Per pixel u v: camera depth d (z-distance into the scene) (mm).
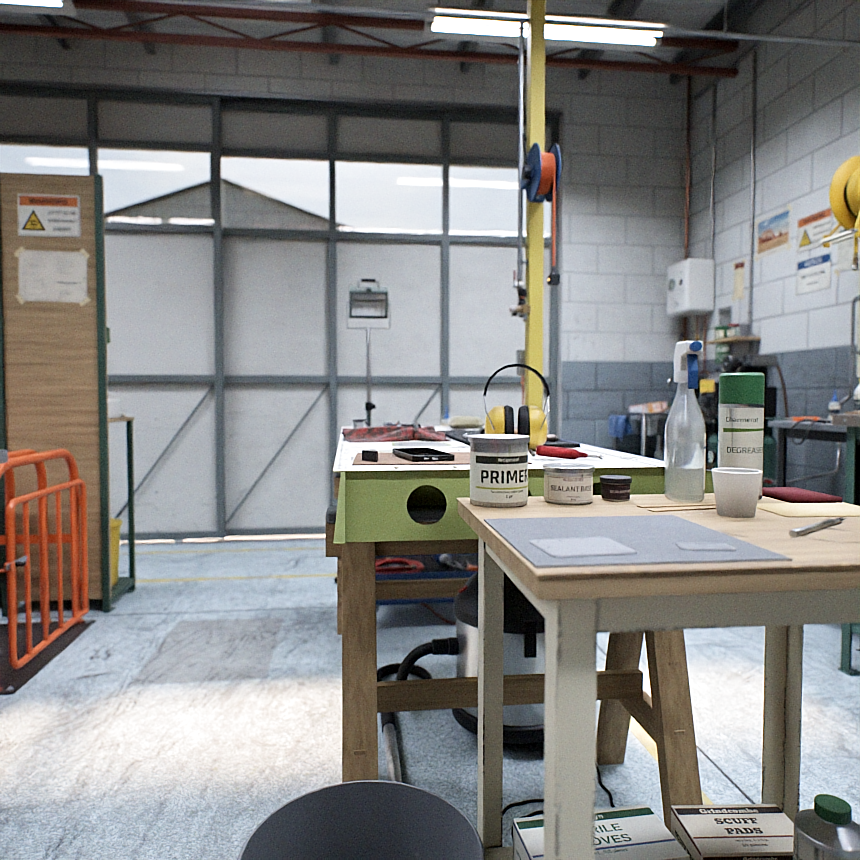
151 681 2220
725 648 2512
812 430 2739
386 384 4481
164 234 4214
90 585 2922
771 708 1085
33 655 2290
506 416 1426
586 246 4486
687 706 1377
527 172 2444
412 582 2247
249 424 4386
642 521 837
